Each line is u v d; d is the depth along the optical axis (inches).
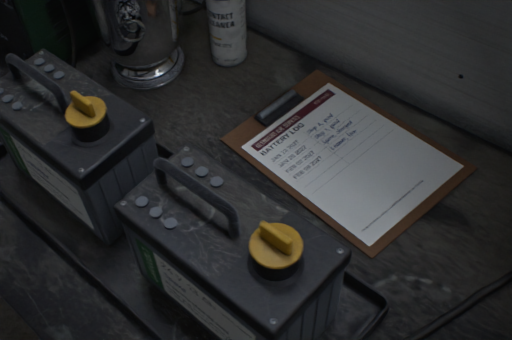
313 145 38.06
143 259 31.87
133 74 43.55
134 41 38.95
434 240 33.07
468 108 36.54
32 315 34.50
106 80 45.08
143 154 33.42
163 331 32.43
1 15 43.88
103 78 45.27
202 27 46.78
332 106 39.68
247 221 27.41
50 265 36.29
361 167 36.47
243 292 25.39
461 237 32.90
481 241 32.57
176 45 41.89
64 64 35.97
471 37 33.25
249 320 25.07
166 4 38.28
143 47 40.11
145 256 31.16
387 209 34.49
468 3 32.06
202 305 29.25
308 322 27.54
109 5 37.27
